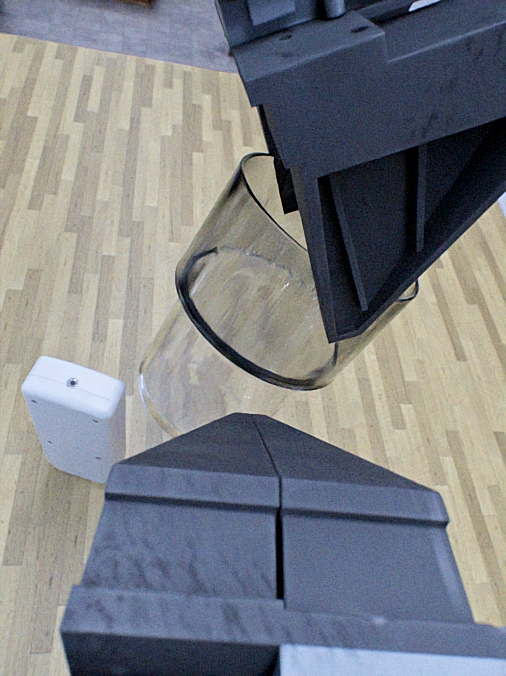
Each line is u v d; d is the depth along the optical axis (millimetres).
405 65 94
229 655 58
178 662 60
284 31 107
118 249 552
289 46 99
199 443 100
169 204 607
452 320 601
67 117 656
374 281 156
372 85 96
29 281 504
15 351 459
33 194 570
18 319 478
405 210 141
